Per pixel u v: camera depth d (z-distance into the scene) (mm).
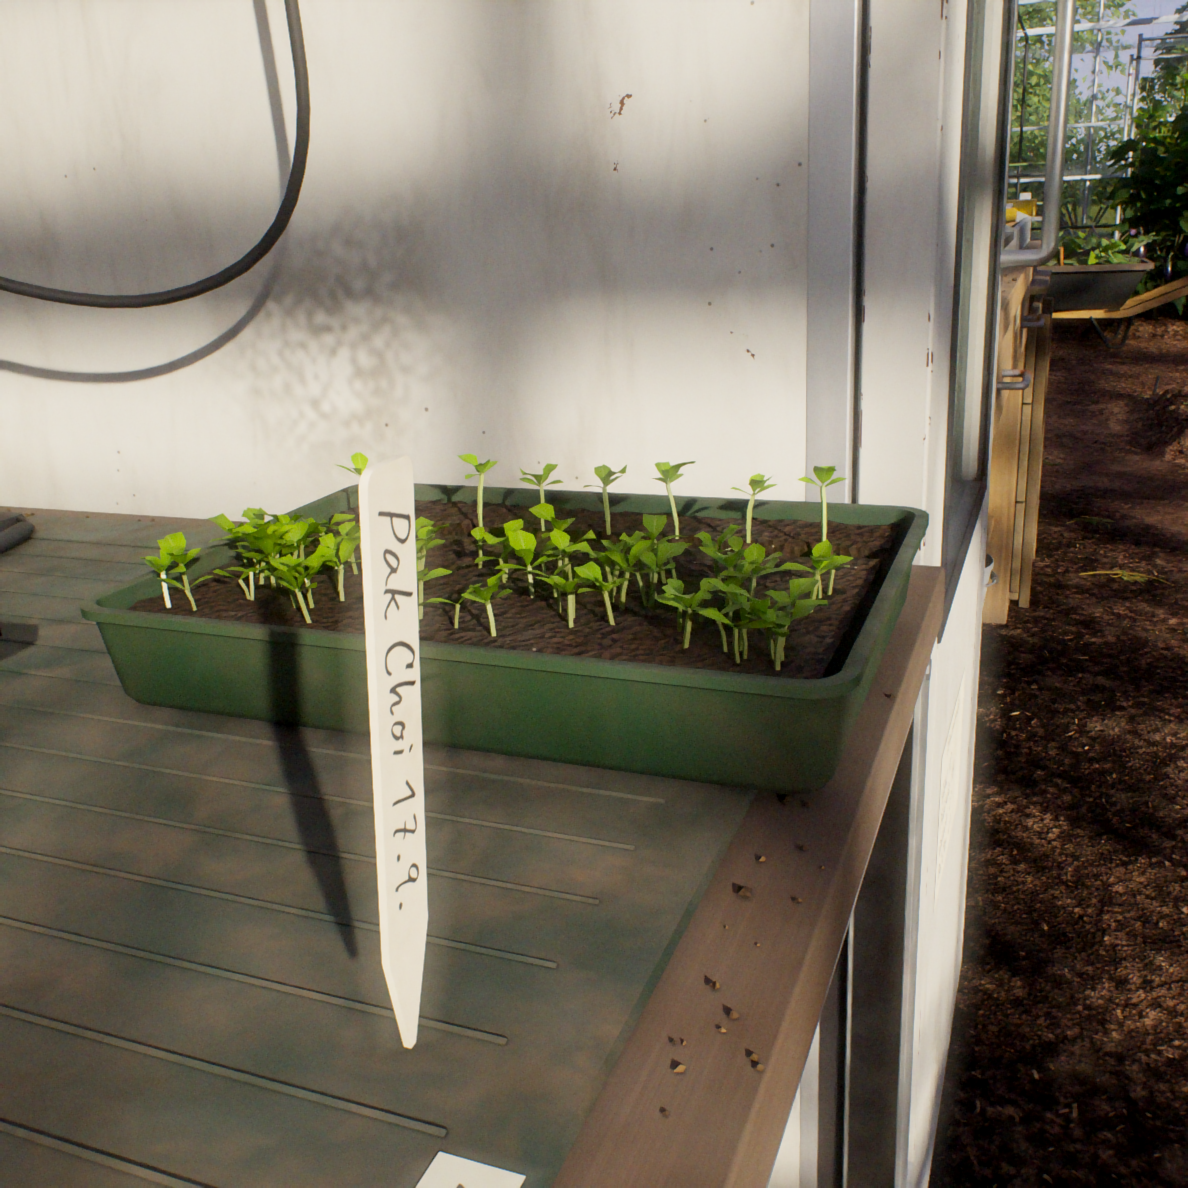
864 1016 709
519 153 646
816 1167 787
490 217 664
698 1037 279
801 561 488
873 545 506
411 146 668
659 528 471
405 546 203
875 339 608
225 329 755
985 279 1048
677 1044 278
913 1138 872
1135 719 2210
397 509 198
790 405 633
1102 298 6774
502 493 611
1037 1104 1305
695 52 595
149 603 477
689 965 306
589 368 670
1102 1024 1419
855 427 641
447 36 641
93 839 376
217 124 711
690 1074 268
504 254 668
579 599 456
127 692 471
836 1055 754
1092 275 6722
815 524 540
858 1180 749
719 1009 289
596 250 647
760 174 602
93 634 565
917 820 622
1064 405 5241
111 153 746
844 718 376
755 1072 267
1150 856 1767
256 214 720
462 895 335
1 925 332
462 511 596
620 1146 249
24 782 417
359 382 730
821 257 602
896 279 595
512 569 497
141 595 489
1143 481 3894
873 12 561
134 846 371
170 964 310
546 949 309
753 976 300
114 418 813
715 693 367
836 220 594
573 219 646
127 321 783
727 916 326
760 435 645
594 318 660
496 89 640
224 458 788
